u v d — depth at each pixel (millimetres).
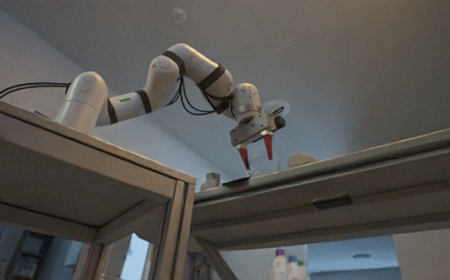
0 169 558
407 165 485
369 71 2635
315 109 3089
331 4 2158
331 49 2474
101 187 594
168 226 493
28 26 2491
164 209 530
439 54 2444
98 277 762
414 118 3101
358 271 8561
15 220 705
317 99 2967
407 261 3063
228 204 665
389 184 541
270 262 3425
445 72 2589
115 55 2681
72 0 2271
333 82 2769
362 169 511
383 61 2538
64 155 437
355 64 2583
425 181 523
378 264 7913
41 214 742
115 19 2380
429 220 631
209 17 2309
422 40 2348
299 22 2292
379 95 2865
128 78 2905
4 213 697
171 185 528
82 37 2545
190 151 3806
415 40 2353
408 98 2872
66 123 645
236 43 2488
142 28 2431
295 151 3754
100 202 660
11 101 2251
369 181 537
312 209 629
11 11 2385
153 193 505
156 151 3325
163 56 840
